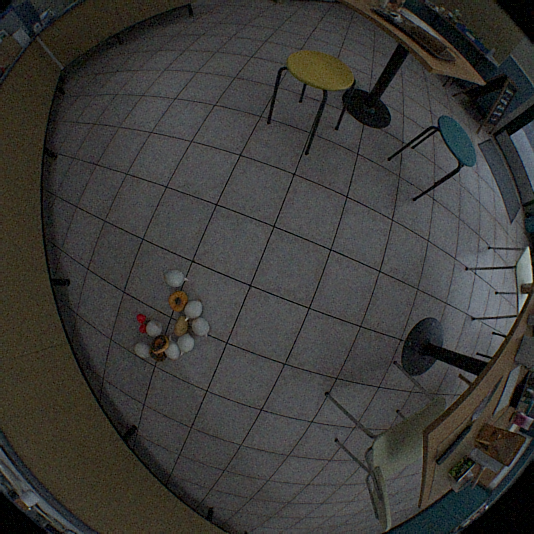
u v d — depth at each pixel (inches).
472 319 38.34
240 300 39.95
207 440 36.34
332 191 42.13
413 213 41.60
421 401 36.28
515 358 9.71
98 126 45.17
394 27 15.20
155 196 42.33
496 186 42.93
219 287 40.24
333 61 26.73
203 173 42.74
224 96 45.16
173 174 42.88
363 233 41.15
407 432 19.79
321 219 41.50
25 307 23.02
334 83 25.92
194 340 39.14
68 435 17.40
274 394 37.77
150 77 46.90
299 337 39.08
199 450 35.90
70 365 28.18
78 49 38.10
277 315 39.60
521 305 21.19
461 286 39.50
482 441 7.20
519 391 7.94
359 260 40.57
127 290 40.23
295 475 34.59
